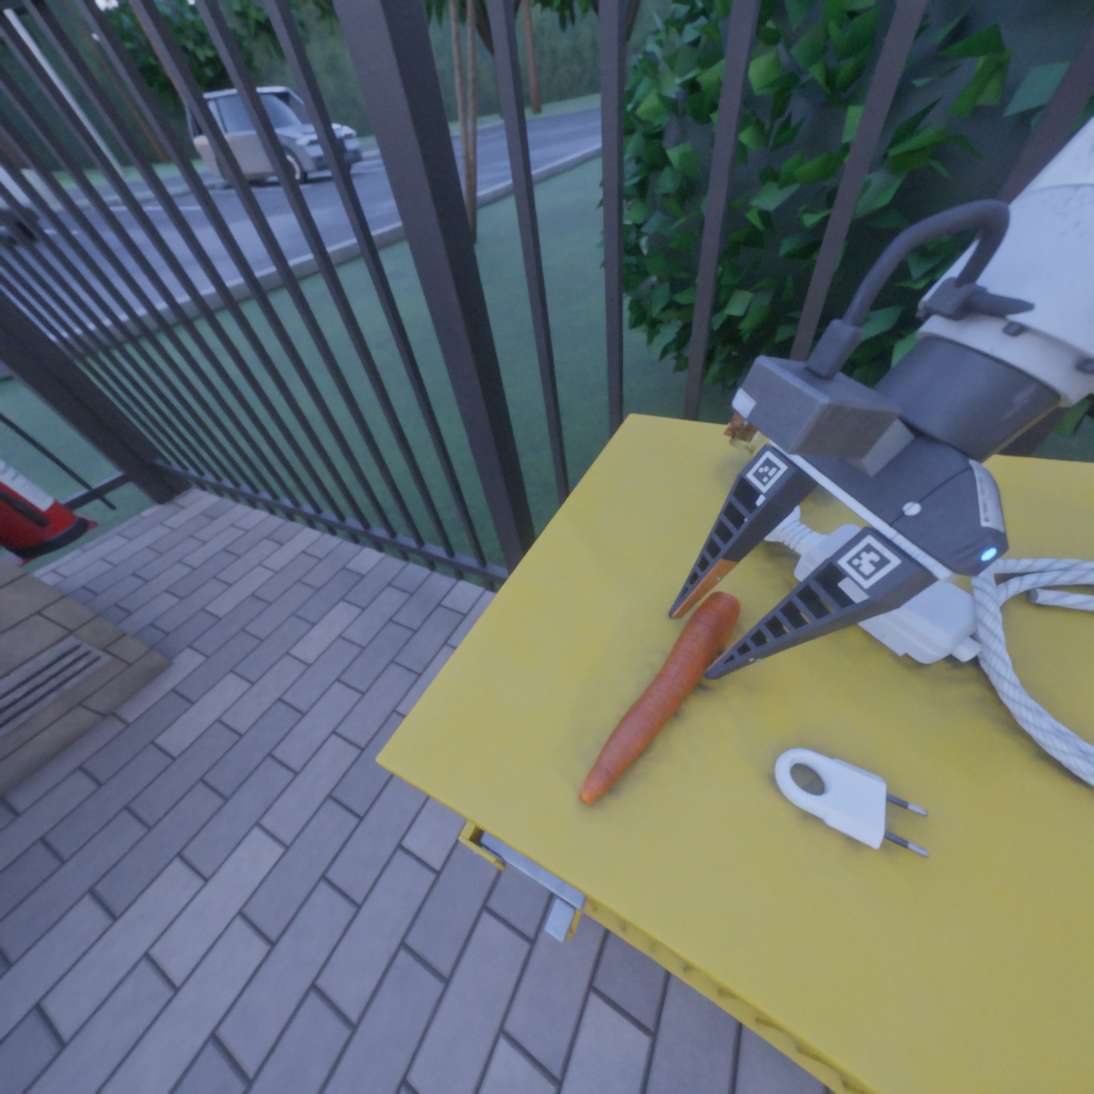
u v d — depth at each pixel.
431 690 0.315
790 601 0.241
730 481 0.435
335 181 0.573
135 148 0.707
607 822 0.245
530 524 0.925
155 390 1.270
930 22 0.804
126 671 1.127
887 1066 0.181
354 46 0.448
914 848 0.216
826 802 0.228
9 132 0.812
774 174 1.011
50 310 1.225
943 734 0.257
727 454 0.466
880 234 0.989
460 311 0.590
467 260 0.576
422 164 0.488
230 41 0.535
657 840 0.236
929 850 0.222
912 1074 0.180
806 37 0.924
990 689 0.271
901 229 0.964
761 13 0.994
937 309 0.172
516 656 0.326
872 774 0.238
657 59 1.368
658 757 0.265
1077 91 0.308
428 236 0.539
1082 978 0.193
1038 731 0.241
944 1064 0.181
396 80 0.449
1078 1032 0.185
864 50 0.861
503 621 0.350
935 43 0.874
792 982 0.197
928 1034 0.186
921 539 0.190
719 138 0.384
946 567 0.187
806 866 0.222
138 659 1.141
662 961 0.624
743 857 0.227
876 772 0.247
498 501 0.840
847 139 0.901
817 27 0.921
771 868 0.223
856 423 0.166
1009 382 0.175
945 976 0.195
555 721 0.288
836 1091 0.543
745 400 0.186
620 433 0.522
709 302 0.467
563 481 0.751
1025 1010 0.188
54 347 1.385
